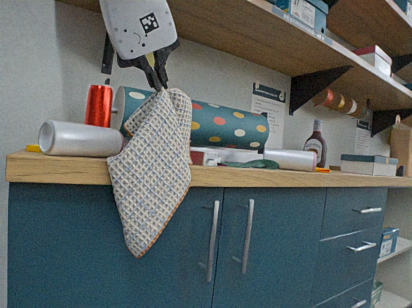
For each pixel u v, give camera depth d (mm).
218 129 784
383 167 1008
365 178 845
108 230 442
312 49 873
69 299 411
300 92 1174
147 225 401
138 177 400
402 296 1476
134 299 474
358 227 916
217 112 785
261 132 874
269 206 645
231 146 865
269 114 1148
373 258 1020
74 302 416
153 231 404
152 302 495
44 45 681
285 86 1197
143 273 481
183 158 446
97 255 434
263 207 634
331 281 847
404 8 1179
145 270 483
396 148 1338
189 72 930
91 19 741
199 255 545
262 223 637
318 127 1198
